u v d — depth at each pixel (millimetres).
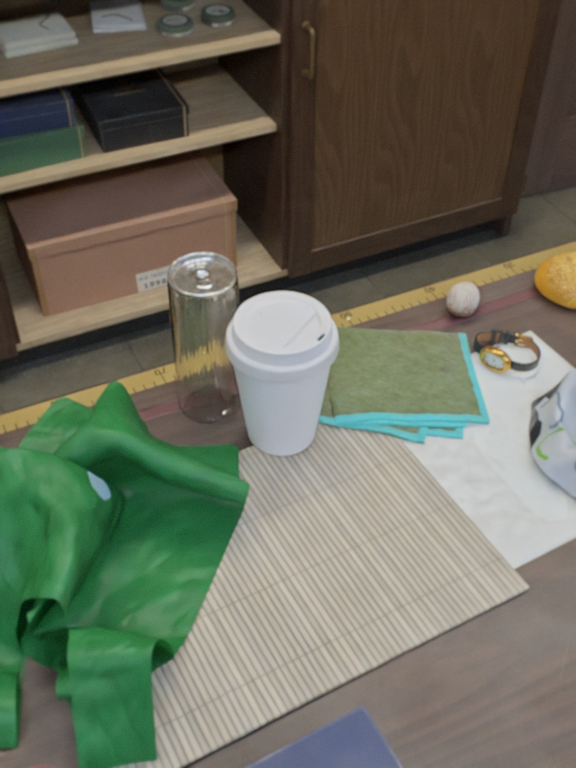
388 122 2208
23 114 1900
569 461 769
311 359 723
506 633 688
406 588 711
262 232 2419
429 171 2363
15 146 1922
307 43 1974
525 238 2656
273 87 2082
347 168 2242
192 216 2221
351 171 2253
